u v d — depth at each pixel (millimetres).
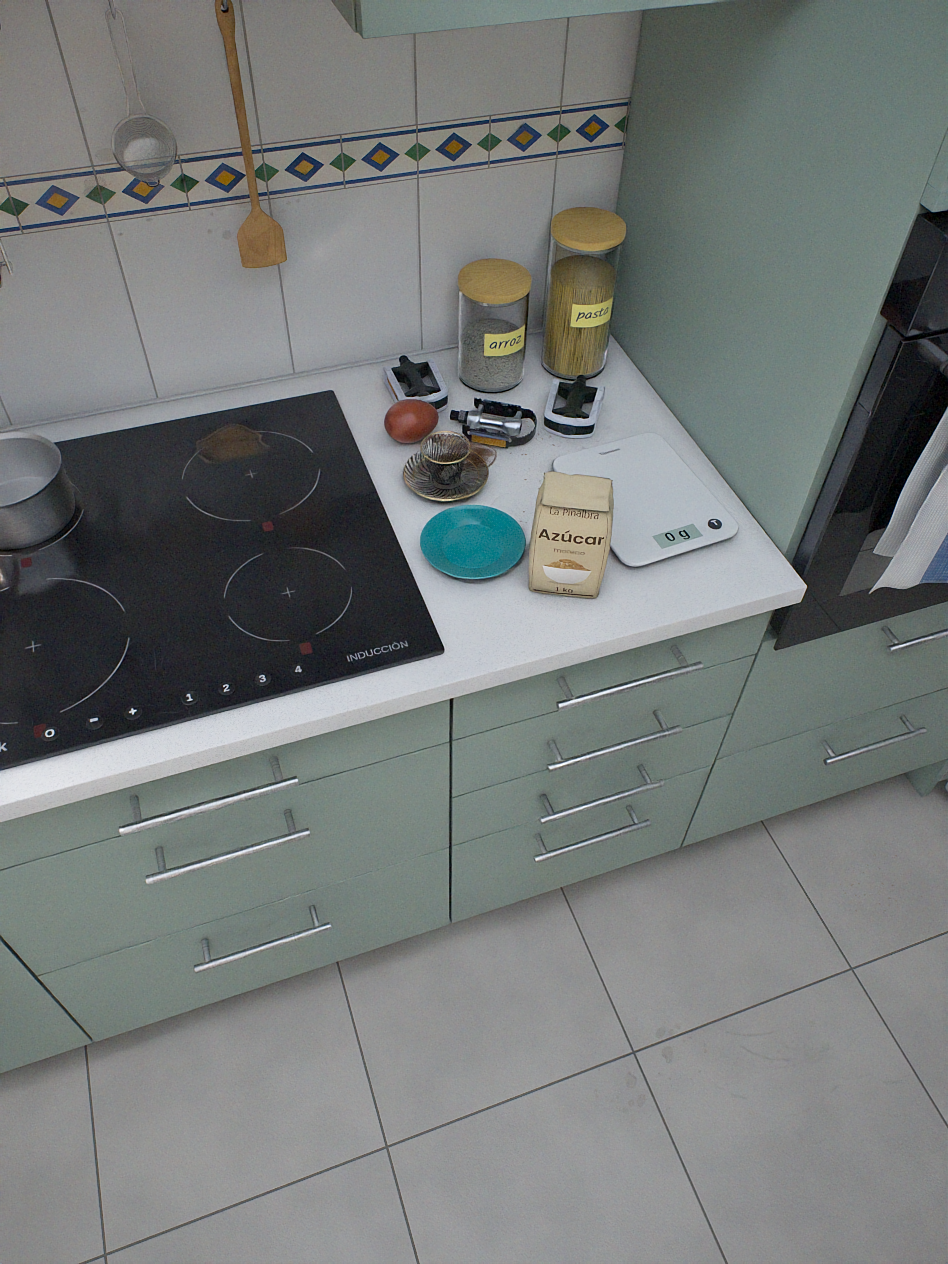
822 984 1770
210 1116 1605
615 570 1190
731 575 1189
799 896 1880
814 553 1154
